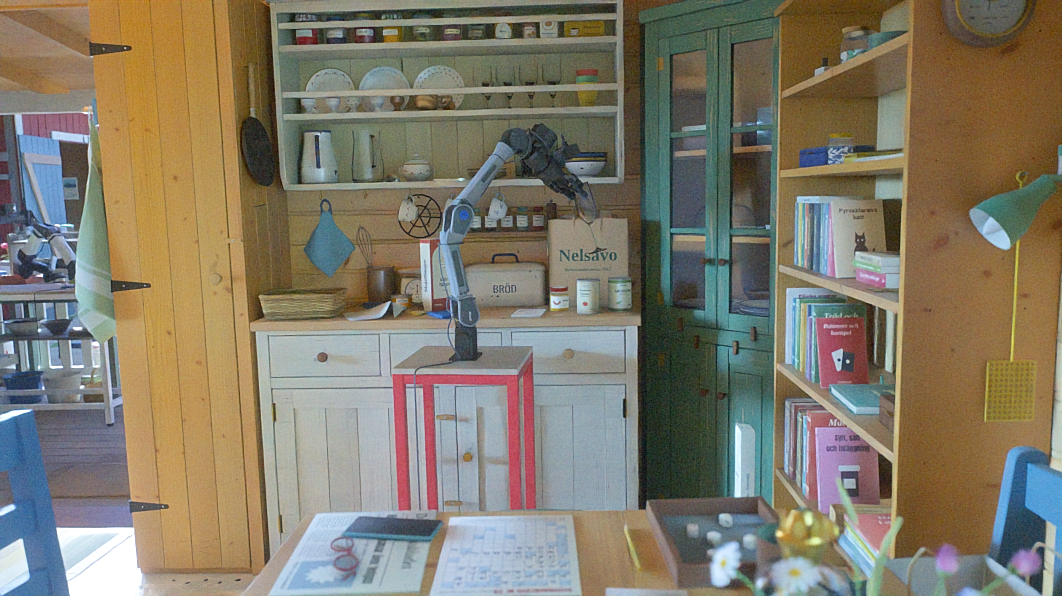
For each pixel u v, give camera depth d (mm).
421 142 2990
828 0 2112
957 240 1469
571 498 2658
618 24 2715
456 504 2653
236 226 2614
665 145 2717
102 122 2586
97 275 2617
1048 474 1193
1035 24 1418
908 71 1445
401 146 2994
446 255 2282
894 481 1538
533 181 2802
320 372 2627
